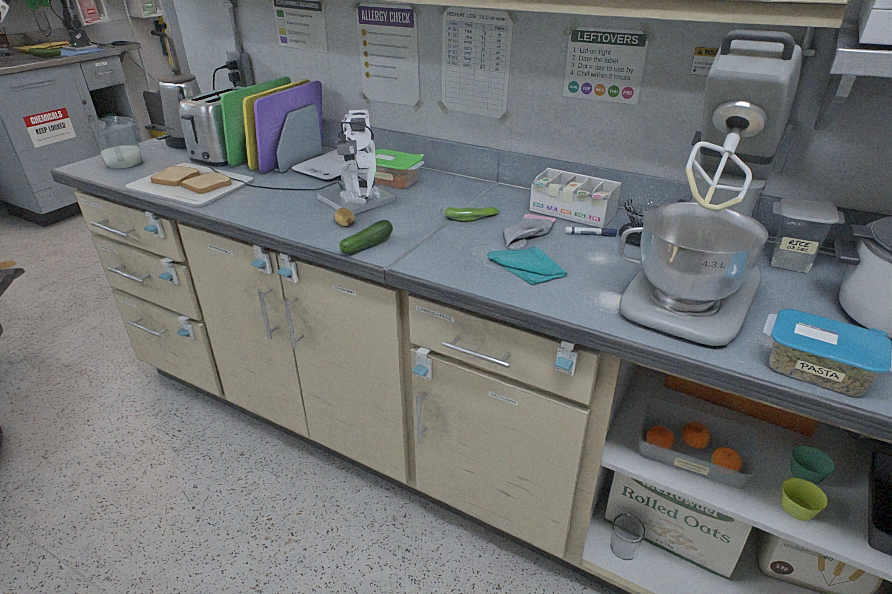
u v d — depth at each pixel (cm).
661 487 135.3
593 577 166.9
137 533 181.5
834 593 150.0
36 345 261.1
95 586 167.6
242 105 182.5
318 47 191.5
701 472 134.9
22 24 358.3
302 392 183.2
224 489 195.0
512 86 165.5
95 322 275.6
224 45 211.7
